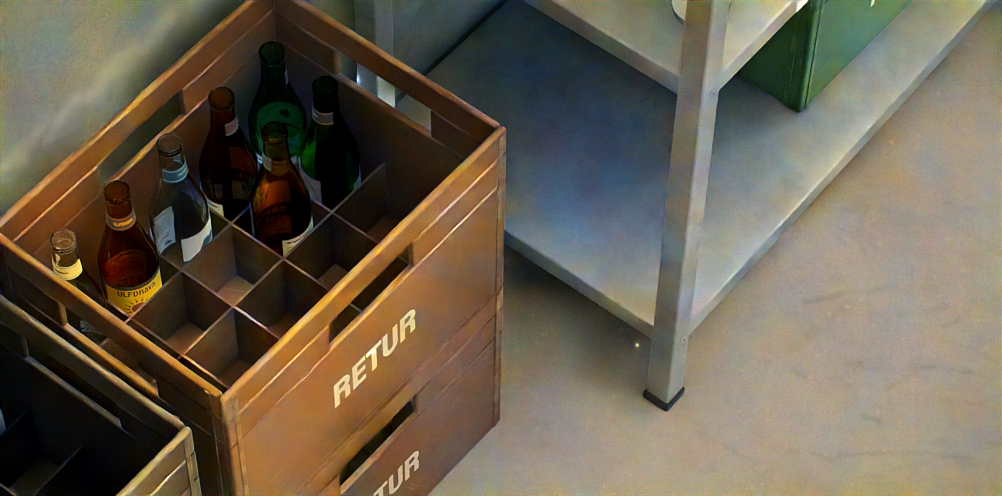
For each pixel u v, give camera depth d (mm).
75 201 2618
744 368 3082
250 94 2790
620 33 2635
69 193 2601
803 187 3056
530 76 3145
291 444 2589
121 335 2473
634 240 3011
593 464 3006
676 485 2992
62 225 2622
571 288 3144
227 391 2425
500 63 3156
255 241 2731
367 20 2910
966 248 3183
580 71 3150
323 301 2482
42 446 2664
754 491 2988
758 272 3160
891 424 3040
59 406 2558
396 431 2805
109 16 2552
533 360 3085
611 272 2985
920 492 2989
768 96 3132
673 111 3118
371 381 2665
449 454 2951
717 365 3084
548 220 3025
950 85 3327
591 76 3146
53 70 2523
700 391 3063
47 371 2529
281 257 2719
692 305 2961
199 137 2751
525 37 3179
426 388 2793
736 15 2650
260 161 2797
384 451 2793
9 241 2517
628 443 3023
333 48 2706
